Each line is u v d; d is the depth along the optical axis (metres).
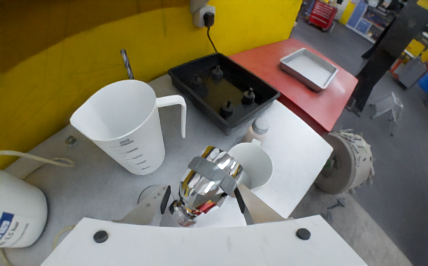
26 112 0.315
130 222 0.079
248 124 0.486
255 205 0.104
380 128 1.868
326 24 4.038
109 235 0.052
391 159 1.545
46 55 0.279
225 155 0.119
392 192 1.273
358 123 1.856
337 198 1.244
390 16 1.197
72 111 0.437
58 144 0.392
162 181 0.370
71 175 0.347
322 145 0.464
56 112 0.394
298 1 0.793
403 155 1.606
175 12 0.450
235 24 0.656
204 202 0.108
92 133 0.285
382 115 2.073
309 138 0.476
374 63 1.510
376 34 5.736
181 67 0.540
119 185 0.352
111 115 0.326
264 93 0.541
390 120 2.002
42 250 0.230
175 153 0.414
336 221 1.123
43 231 0.255
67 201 0.309
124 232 0.055
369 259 0.901
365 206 1.192
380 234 1.019
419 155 1.641
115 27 0.365
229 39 0.708
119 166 0.379
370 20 5.576
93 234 0.050
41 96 0.329
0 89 0.228
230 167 0.117
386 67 1.400
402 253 0.878
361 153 0.926
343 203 1.216
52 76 0.323
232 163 0.118
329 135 1.116
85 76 0.400
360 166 0.904
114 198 0.333
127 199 0.336
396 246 0.929
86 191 0.331
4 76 0.222
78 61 0.355
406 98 2.741
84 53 0.353
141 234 0.055
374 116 1.901
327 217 1.127
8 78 0.232
